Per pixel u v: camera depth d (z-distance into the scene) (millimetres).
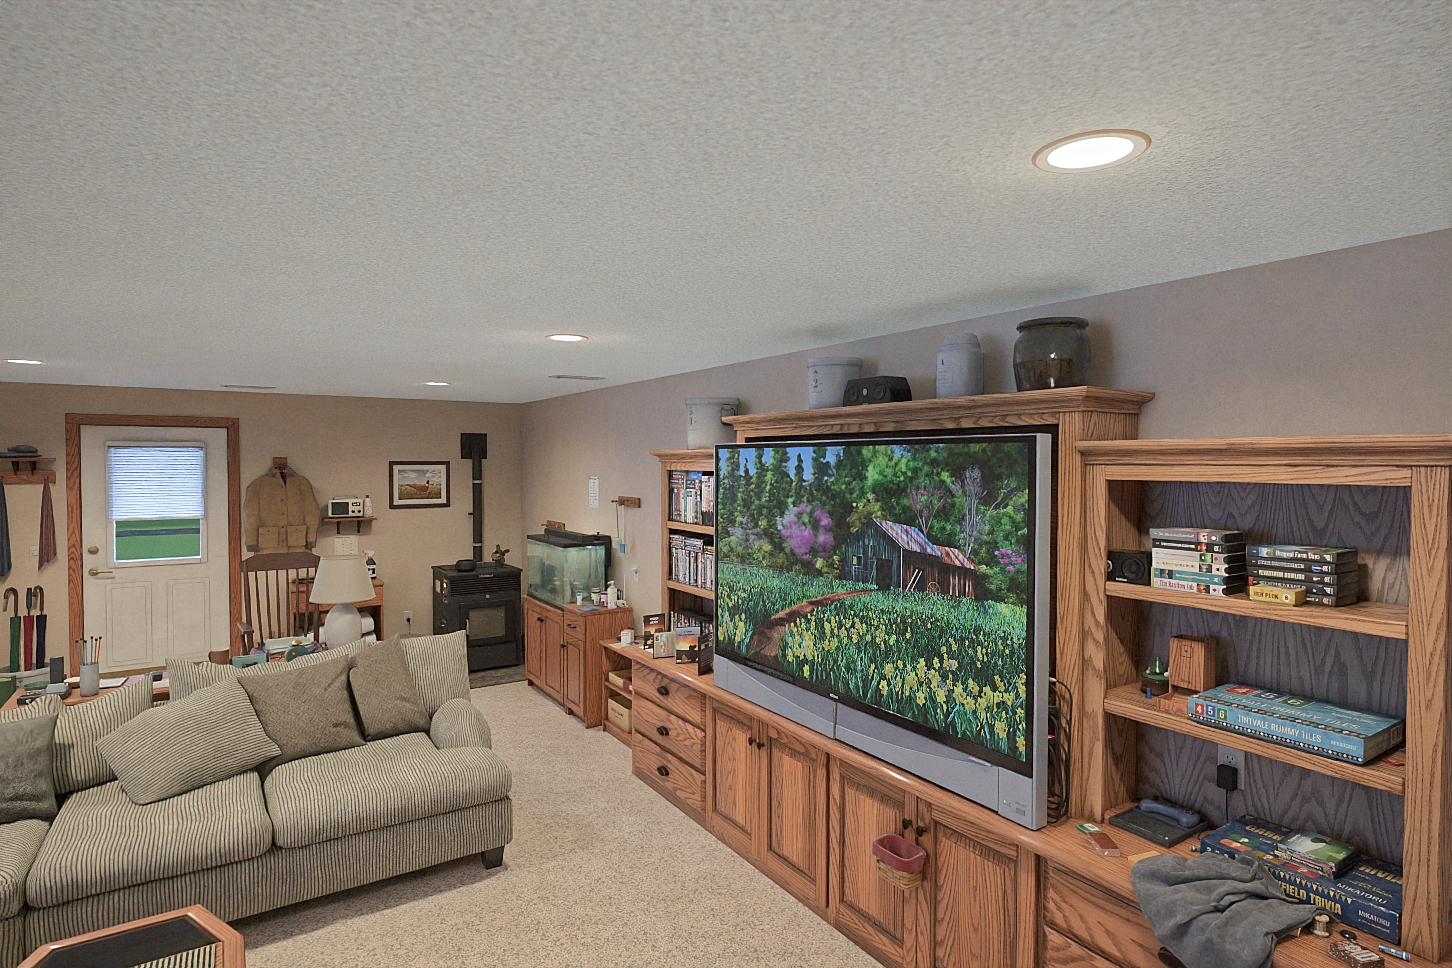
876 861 2713
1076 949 2084
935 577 2487
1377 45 1011
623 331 3261
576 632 5181
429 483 6952
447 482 7026
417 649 3886
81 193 1579
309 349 3804
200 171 1458
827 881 2953
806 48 1020
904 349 3243
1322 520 2002
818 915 3014
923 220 1749
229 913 2795
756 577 3323
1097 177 1483
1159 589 2091
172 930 2329
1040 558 2176
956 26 968
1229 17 947
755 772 3326
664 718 4010
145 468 5813
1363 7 926
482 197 1600
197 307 2759
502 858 3382
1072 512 2265
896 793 2628
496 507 7298
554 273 2250
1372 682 1919
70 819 2796
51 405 5530
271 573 6299
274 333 3324
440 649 3931
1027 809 2205
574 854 3486
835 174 1469
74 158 1396
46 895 2493
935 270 2209
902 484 2603
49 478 5510
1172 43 1007
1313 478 1789
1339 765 1755
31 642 5420
